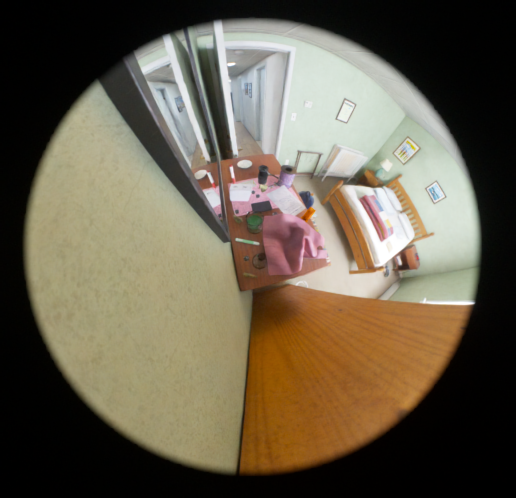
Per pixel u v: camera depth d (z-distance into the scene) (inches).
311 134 43.70
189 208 6.10
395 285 45.04
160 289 2.73
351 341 6.45
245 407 3.11
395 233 38.05
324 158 62.08
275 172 25.46
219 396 2.47
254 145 96.69
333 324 10.84
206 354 3.59
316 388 3.51
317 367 5.48
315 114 30.71
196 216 7.07
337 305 15.44
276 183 23.45
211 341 4.52
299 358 7.43
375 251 37.44
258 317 22.18
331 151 54.07
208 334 4.56
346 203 49.05
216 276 8.72
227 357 5.32
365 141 39.14
